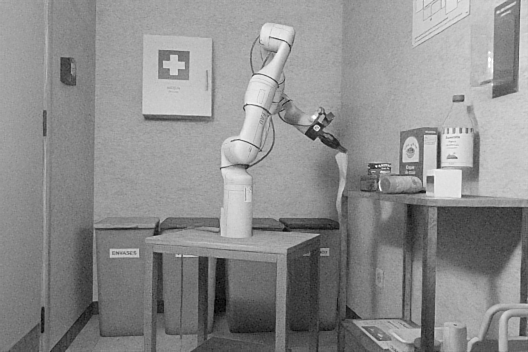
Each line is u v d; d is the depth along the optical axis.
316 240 1.496
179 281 2.315
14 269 1.517
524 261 1.156
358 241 2.470
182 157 2.702
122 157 2.658
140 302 2.297
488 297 1.357
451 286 1.556
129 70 2.655
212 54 2.715
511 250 1.261
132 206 2.670
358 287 2.459
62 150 2.025
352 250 2.564
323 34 2.799
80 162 2.333
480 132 1.408
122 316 2.288
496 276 1.322
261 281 2.368
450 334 1.256
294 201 2.792
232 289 2.352
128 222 2.294
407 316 1.827
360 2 2.495
